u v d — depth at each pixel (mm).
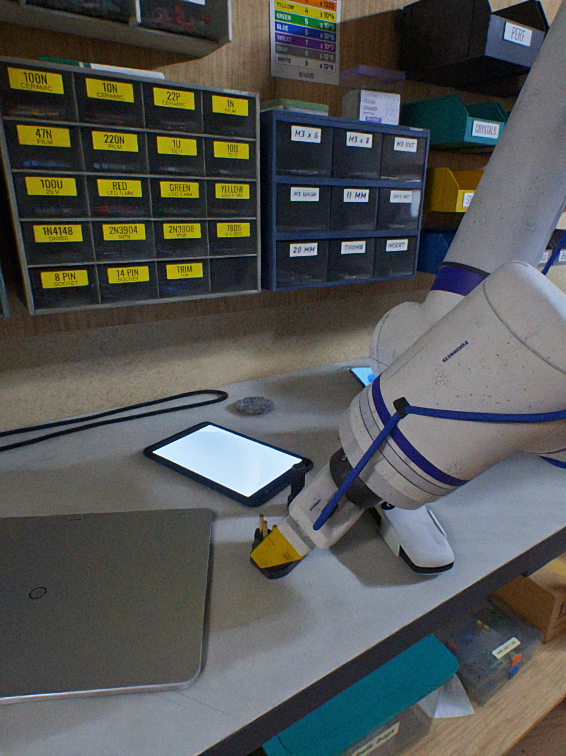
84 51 636
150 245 626
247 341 918
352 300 1032
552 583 1173
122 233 586
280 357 972
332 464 389
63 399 763
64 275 565
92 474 609
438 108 851
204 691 340
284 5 759
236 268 757
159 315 796
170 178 607
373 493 370
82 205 584
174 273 636
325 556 472
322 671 355
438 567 438
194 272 651
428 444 308
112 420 747
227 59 737
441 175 870
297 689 342
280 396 862
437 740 970
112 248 673
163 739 309
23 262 538
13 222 526
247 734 321
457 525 520
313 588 432
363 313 1061
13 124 526
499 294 279
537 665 1131
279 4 755
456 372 291
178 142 591
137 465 631
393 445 321
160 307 793
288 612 406
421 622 406
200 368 880
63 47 622
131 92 547
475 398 286
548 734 1185
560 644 1186
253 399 825
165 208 661
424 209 915
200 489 580
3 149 499
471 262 458
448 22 799
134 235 594
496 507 551
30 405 739
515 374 272
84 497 561
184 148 597
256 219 680
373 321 1084
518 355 268
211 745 307
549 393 271
